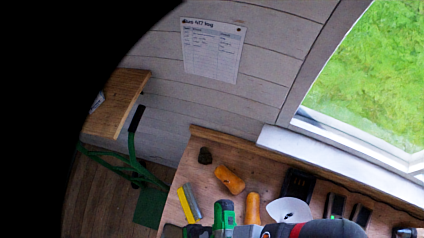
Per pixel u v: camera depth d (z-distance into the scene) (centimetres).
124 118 39.1
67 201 104.1
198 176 82.0
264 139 68.0
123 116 38.2
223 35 31.6
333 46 34.6
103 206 124.2
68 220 105.6
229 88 50.9
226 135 79.5
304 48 35.6
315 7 25.5
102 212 123.9
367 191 105.1
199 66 41.1
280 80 46.4
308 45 34.7
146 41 28.2
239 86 49.9
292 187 94.4
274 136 69.2
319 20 28.3
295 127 68.7
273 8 25.8
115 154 63.5
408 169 82.3
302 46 35.1
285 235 46.0
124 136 92.2
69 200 105.3
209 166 83.6
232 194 87.5
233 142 82.1
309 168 94.4
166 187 105.7
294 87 49.1
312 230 44.0
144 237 141.5
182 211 79.8
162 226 76.5
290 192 94.1
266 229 46.9
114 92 35.4
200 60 38.9
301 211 91.6
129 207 135.4
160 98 55.3
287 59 39.2
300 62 39.7
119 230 131.7
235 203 88.1
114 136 37.8
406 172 82.2
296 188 95.0
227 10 25.2
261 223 92.1
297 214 92.9
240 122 69.7
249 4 24.5
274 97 53.7
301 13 26.9
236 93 53.1
